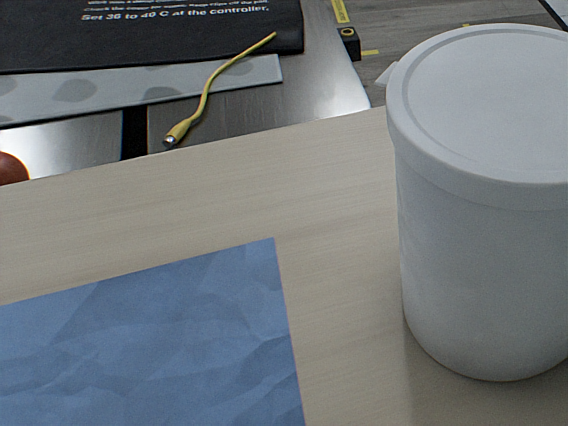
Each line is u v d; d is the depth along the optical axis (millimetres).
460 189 270
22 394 335
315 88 911
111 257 411
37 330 365
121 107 825
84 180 463
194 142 790
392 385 361
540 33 370
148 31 967
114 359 356
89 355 356
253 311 390
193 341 370
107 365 352
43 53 893
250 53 952
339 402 350
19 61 872
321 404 348
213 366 359
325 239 443
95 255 411
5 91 823
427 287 336
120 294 390
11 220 427
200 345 368
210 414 337
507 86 322
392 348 380
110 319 375
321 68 955
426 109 299
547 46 360
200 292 397
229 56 940
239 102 865
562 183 265
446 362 368
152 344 365
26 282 390
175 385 347
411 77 319
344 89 917
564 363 385
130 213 443
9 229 420
